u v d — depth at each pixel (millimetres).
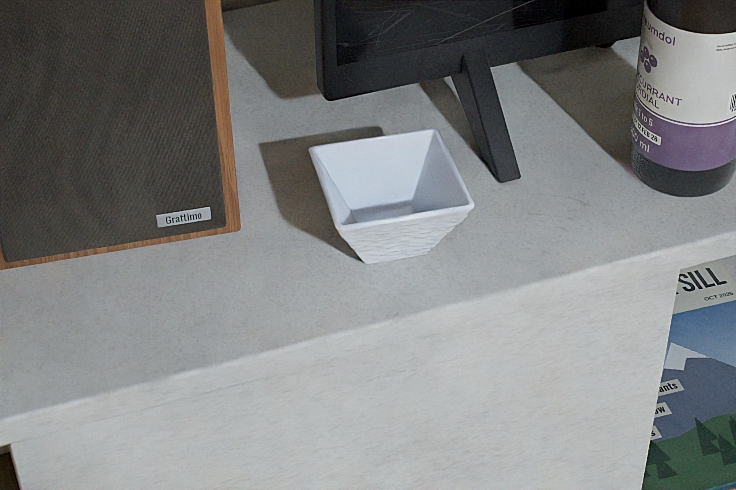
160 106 855
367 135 1028
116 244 914
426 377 939
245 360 855
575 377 994
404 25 960
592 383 1005
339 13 936
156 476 908
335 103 1060
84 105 842
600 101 1058
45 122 843
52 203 881
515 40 1001
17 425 823
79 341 867
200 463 915
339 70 965
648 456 1265
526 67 1095
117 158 872
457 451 999
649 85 923
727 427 1291
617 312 966
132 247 926
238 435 911
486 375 959
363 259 910
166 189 895
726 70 892
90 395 832
